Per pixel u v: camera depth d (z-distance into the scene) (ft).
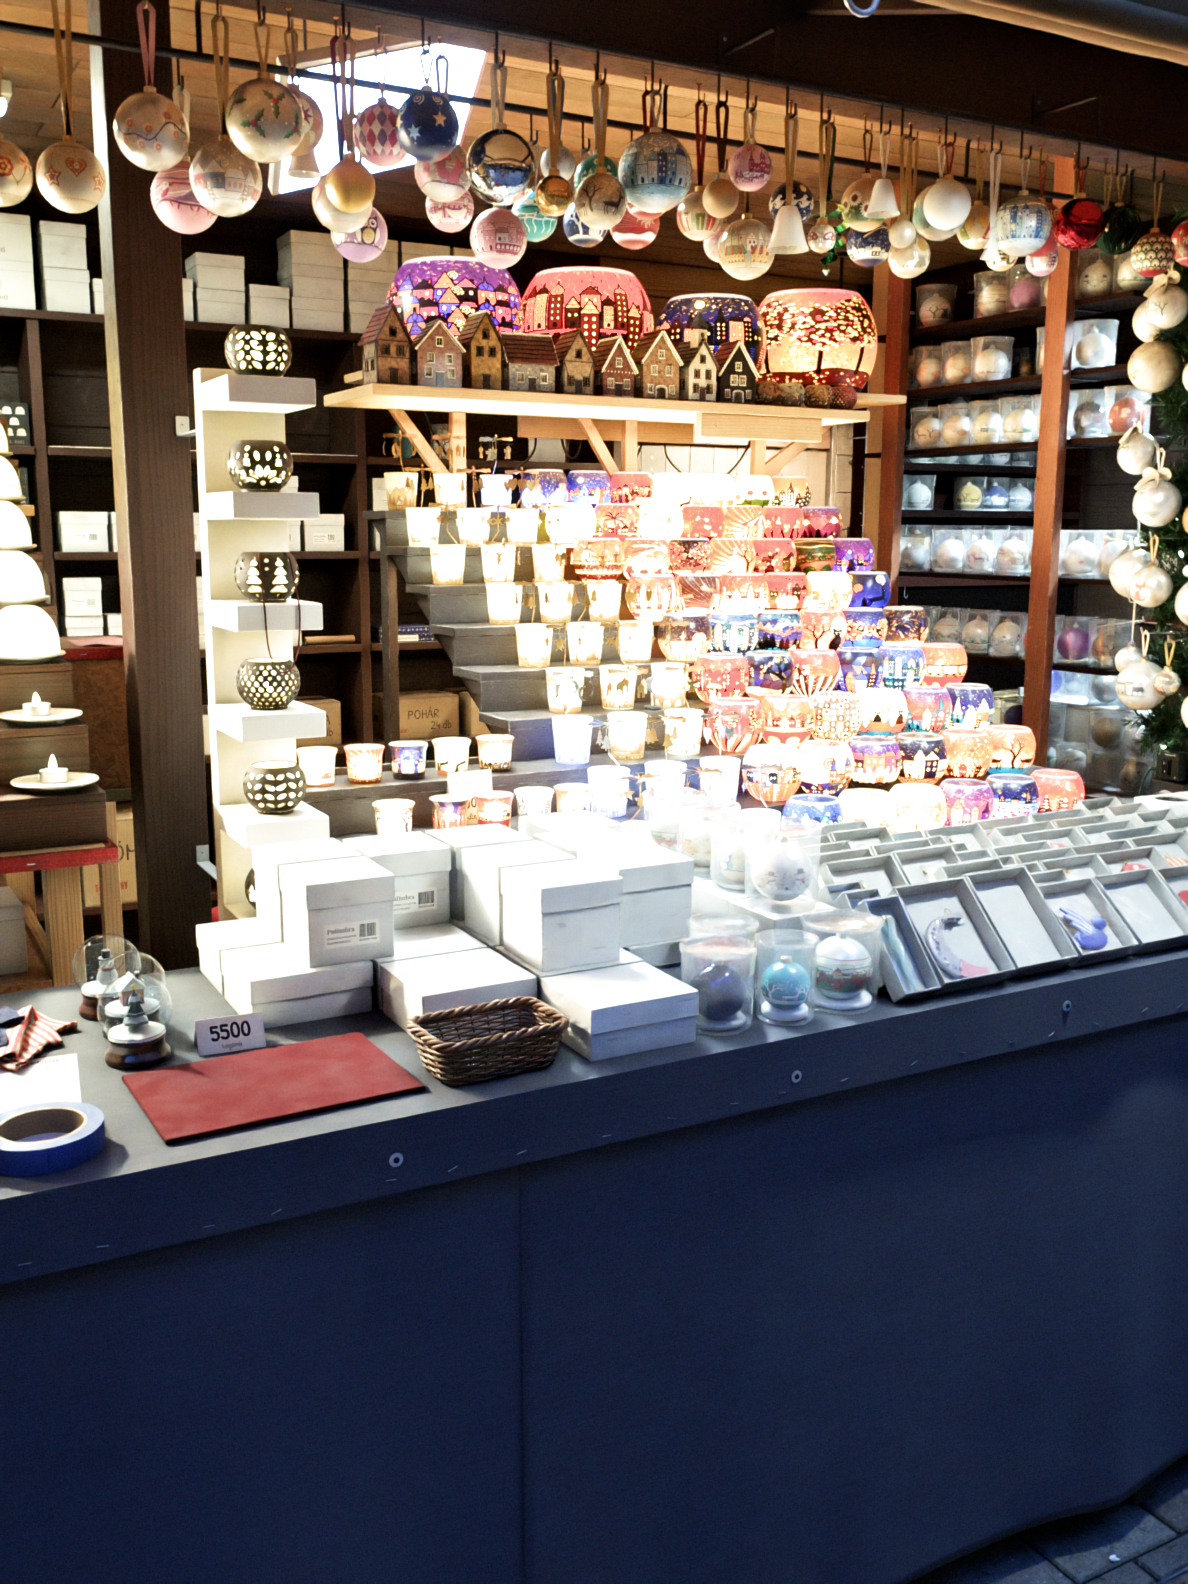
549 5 6.324
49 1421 4.296
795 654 9.319
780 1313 5.653
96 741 7.660
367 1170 4.619
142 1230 4.286
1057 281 10.274
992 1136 6.092
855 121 10.054
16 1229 4.103
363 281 13.109
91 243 12.650
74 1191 4.167
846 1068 5.558
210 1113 4.625
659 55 6.120
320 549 13.323
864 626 9.867
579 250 14.728
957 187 6.869
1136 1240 6.624
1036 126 7.182
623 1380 5.333
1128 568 9.319
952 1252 6.090
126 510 7.016
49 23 8.177
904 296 11.731
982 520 14.144
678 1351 5.441
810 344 10.970
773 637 9.527
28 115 10.002
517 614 9.074
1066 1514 6.743
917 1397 6.126
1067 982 6.094
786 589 9.975
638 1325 5.325
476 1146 4.804
